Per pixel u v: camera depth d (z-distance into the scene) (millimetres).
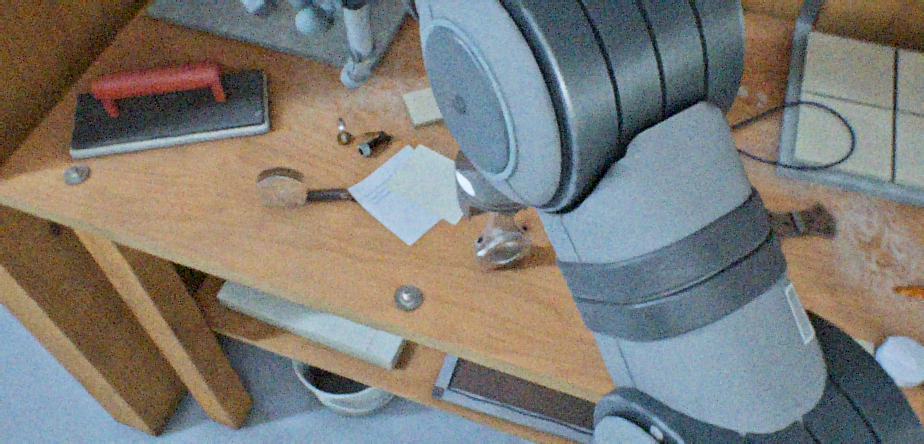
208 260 899
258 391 1667
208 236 917
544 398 1296
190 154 986
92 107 1005
